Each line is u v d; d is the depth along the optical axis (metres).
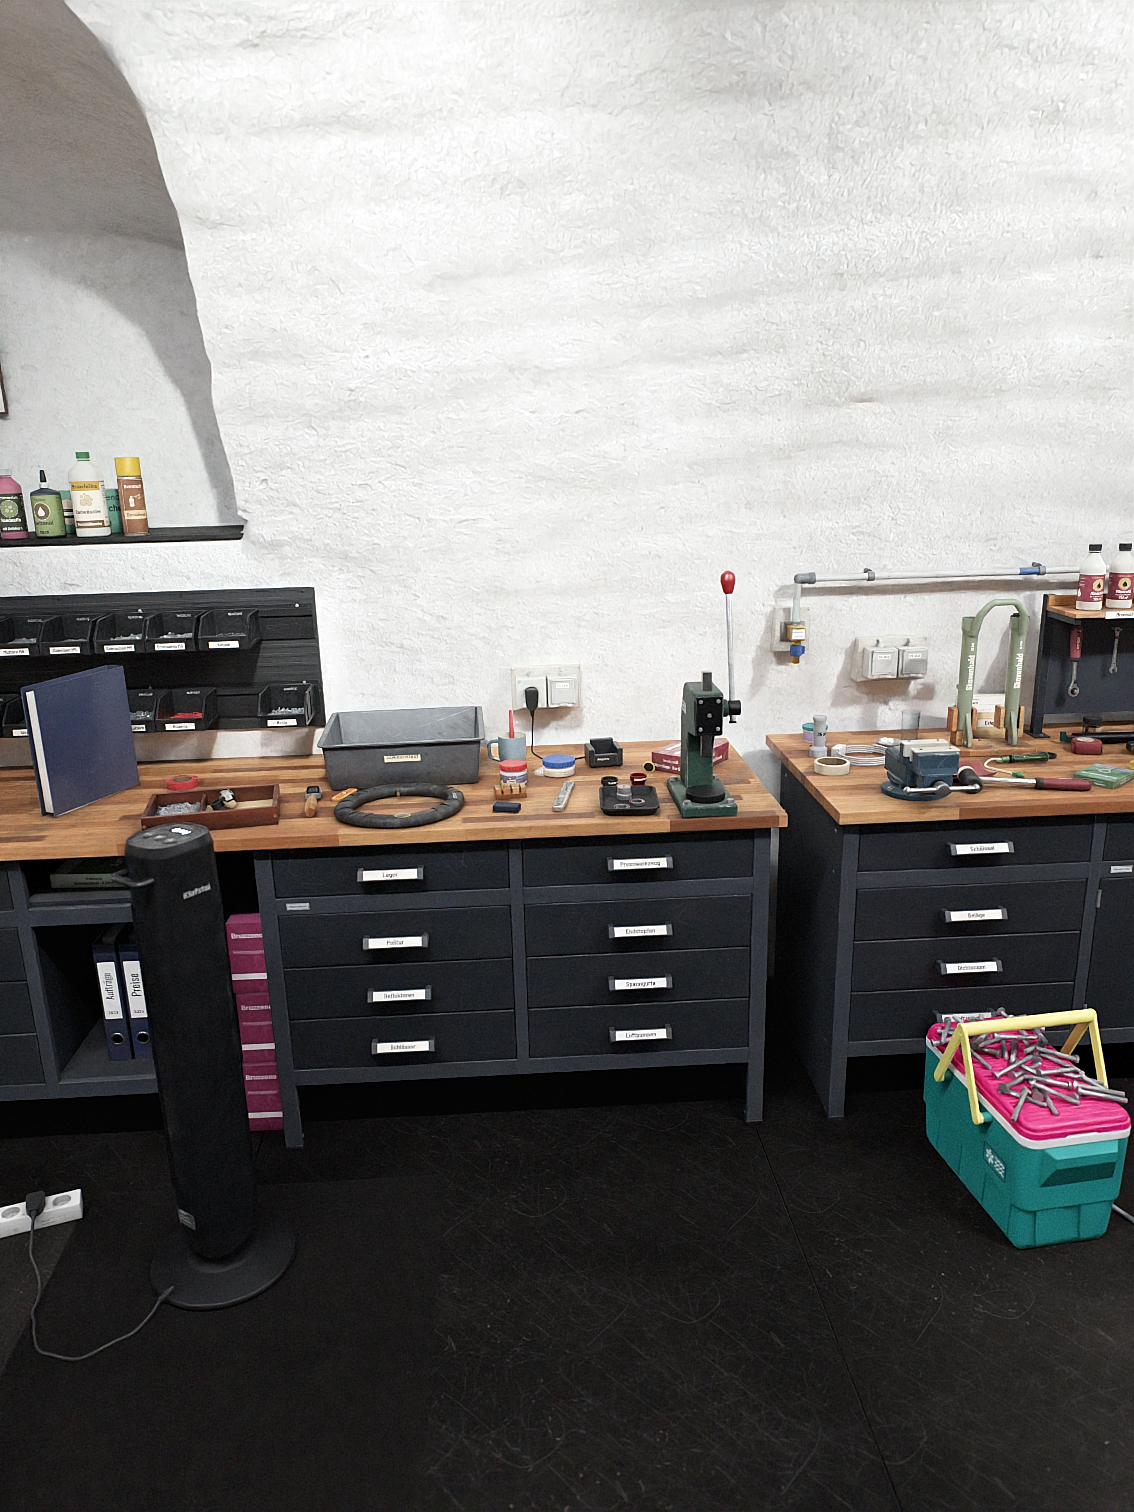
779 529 2.958
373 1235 2.406
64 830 2.532
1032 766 2.812
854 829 2.550
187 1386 2.028
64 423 3.211
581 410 2.714
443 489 2.836
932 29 2.077
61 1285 2.286
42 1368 2.077
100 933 2.695
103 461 3.248
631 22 2.026
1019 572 3.006
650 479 2.855
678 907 2.586
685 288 2.495
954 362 2.674
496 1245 2.372
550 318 2.544
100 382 3.185
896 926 2.630
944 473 2.879
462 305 2.503
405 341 2.560
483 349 2.585
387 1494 1.807
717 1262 2.304
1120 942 2.674
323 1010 2.614
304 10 1.975
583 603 3.055
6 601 2.944
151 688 3.023
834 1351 2.071
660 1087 2.938
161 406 3.212
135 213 2.903
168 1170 2.652
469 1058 2.671
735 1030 2.687
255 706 3.054
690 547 2.970
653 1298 2.212
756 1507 1.772
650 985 2.599
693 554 2.982
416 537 2.909
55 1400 2.006
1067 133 2.269
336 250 2.389
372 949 2.533
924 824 2.558
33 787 2.875
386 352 2.573
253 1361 2.080
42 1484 1.842
